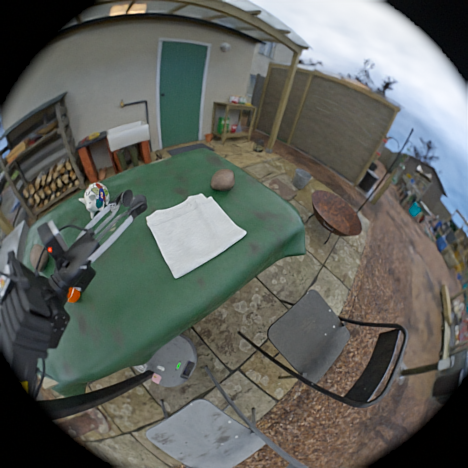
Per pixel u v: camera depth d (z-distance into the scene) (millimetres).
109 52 562
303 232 601
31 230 261
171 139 2403
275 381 679
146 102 1559
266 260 500
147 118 1771
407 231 2418
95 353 175
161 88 1562
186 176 663
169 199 548
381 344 343
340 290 1202
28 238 236
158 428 179
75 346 157
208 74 1823
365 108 1874
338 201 1654
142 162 2007
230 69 1949
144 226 448
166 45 995
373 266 1473
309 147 3388
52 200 1053
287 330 555
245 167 2323
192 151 818
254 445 182
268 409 530
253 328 919
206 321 900
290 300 1093
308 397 582
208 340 819
